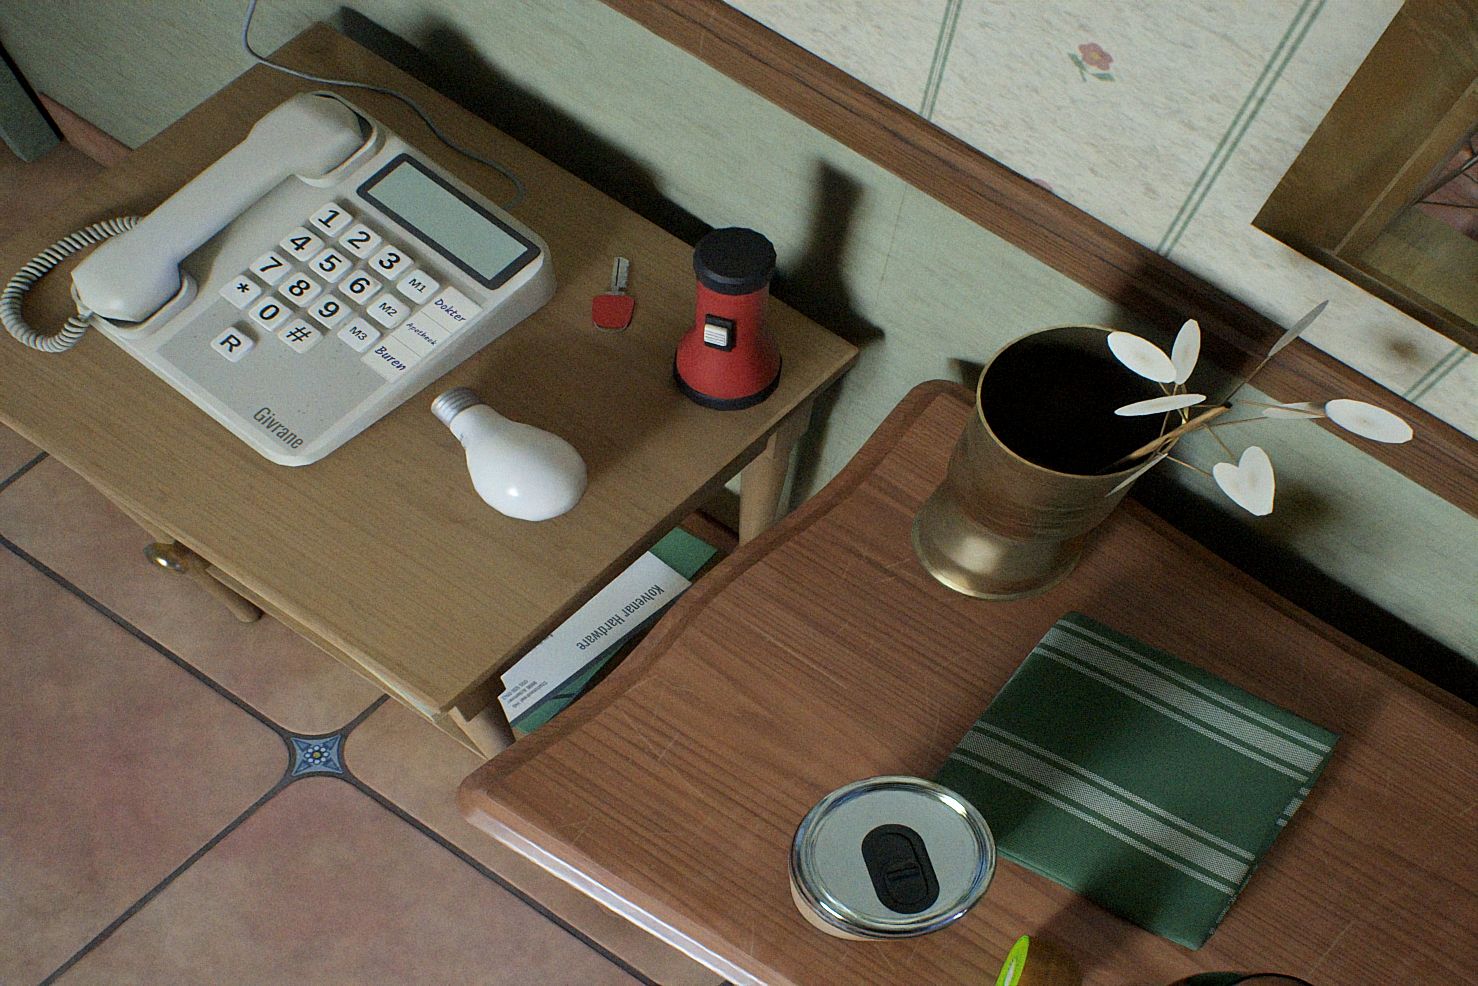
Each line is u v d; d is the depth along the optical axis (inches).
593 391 42.67
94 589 71.11
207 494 41.35
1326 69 26.39
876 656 39.18
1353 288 30.76
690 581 63.12
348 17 47.07
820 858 30.99
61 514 72.09
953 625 39.50
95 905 67.02
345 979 66.55
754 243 36.49
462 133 44.86
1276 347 27.35
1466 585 37.56
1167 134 30.11
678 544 61.67
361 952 66.91
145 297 40.83
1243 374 34.39
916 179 35.39
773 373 41.74
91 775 68.63
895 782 31.27
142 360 42.02
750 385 41.42
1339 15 25.27
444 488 41.67
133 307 40.86
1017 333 39.83
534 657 60.04
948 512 37.87
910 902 30.73
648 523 41.62
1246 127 28.69
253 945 66.81
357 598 40.68
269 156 40.73
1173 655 39.51
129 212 43.68
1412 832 38.43
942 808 31.39
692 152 41.72
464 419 40.88
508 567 41.10
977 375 43.03
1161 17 27.59
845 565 39.85
